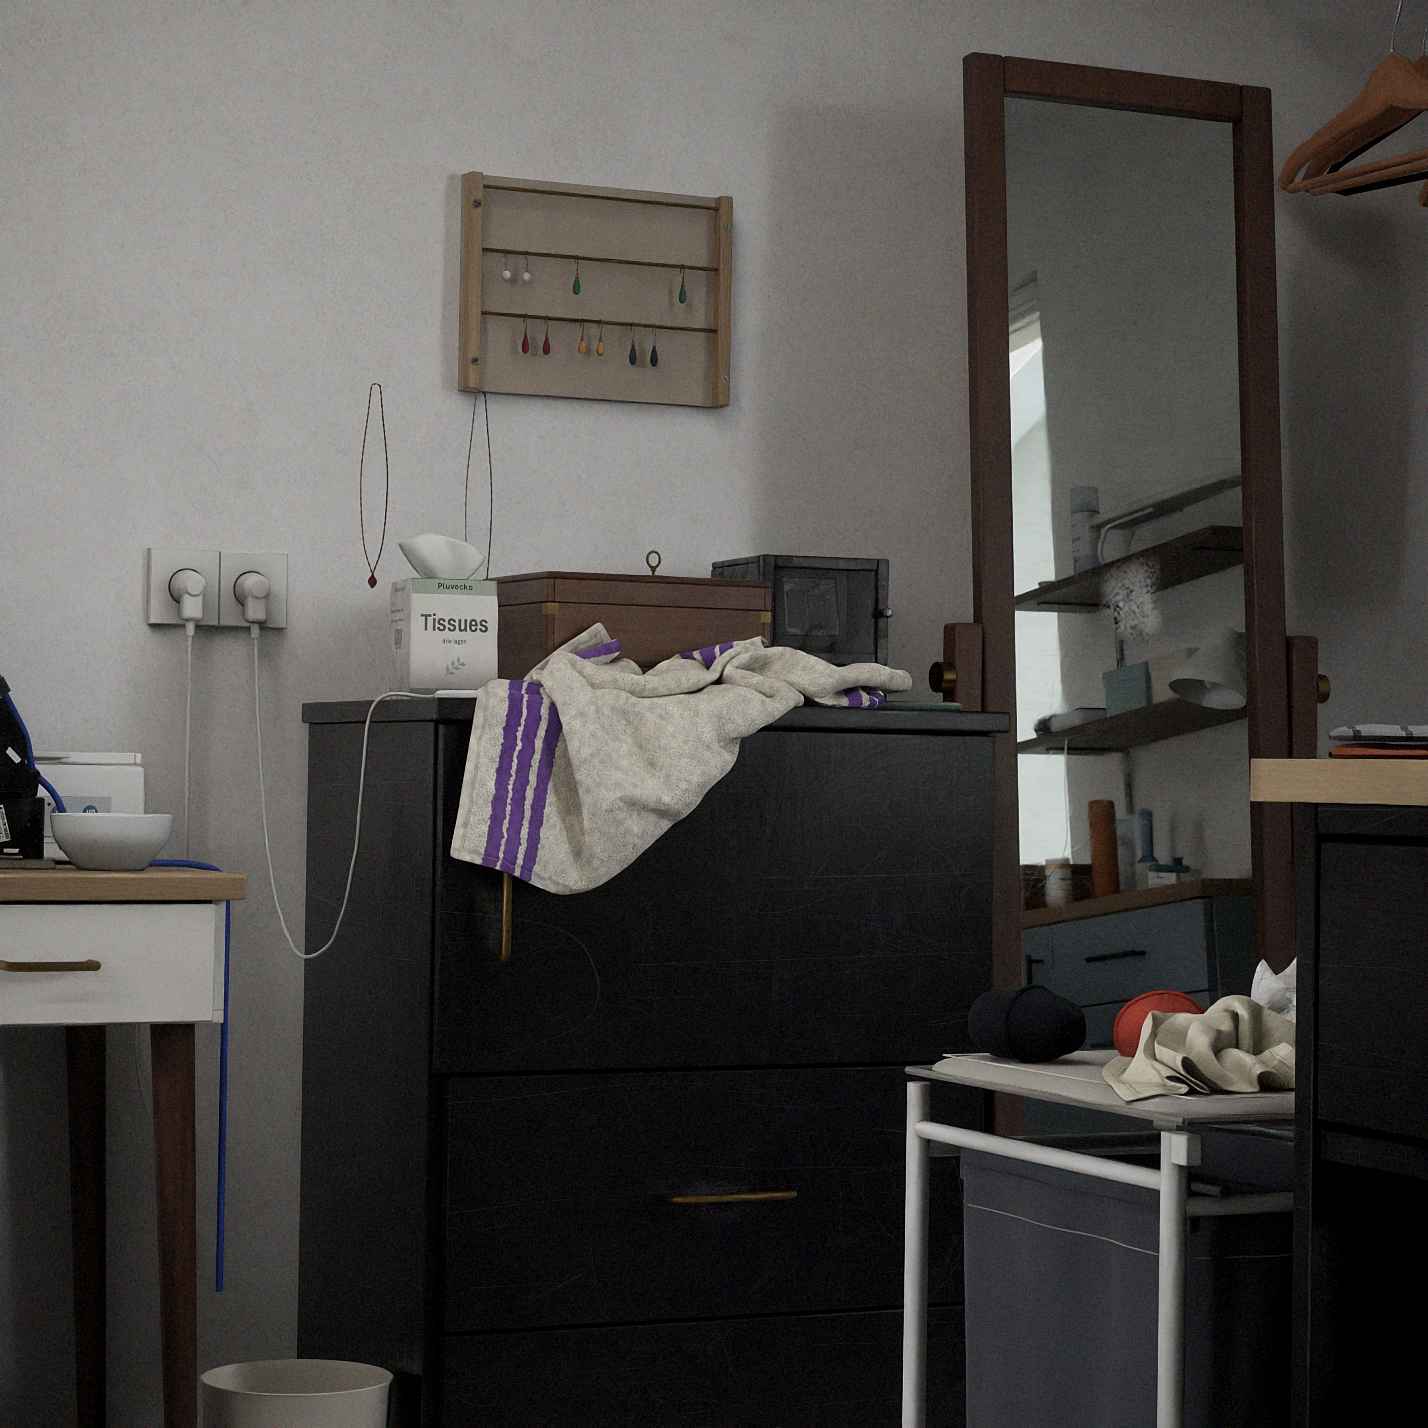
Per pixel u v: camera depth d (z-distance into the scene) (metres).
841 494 3.853
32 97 3.455
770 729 3.461
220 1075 3.245
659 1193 3.279
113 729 3.485
